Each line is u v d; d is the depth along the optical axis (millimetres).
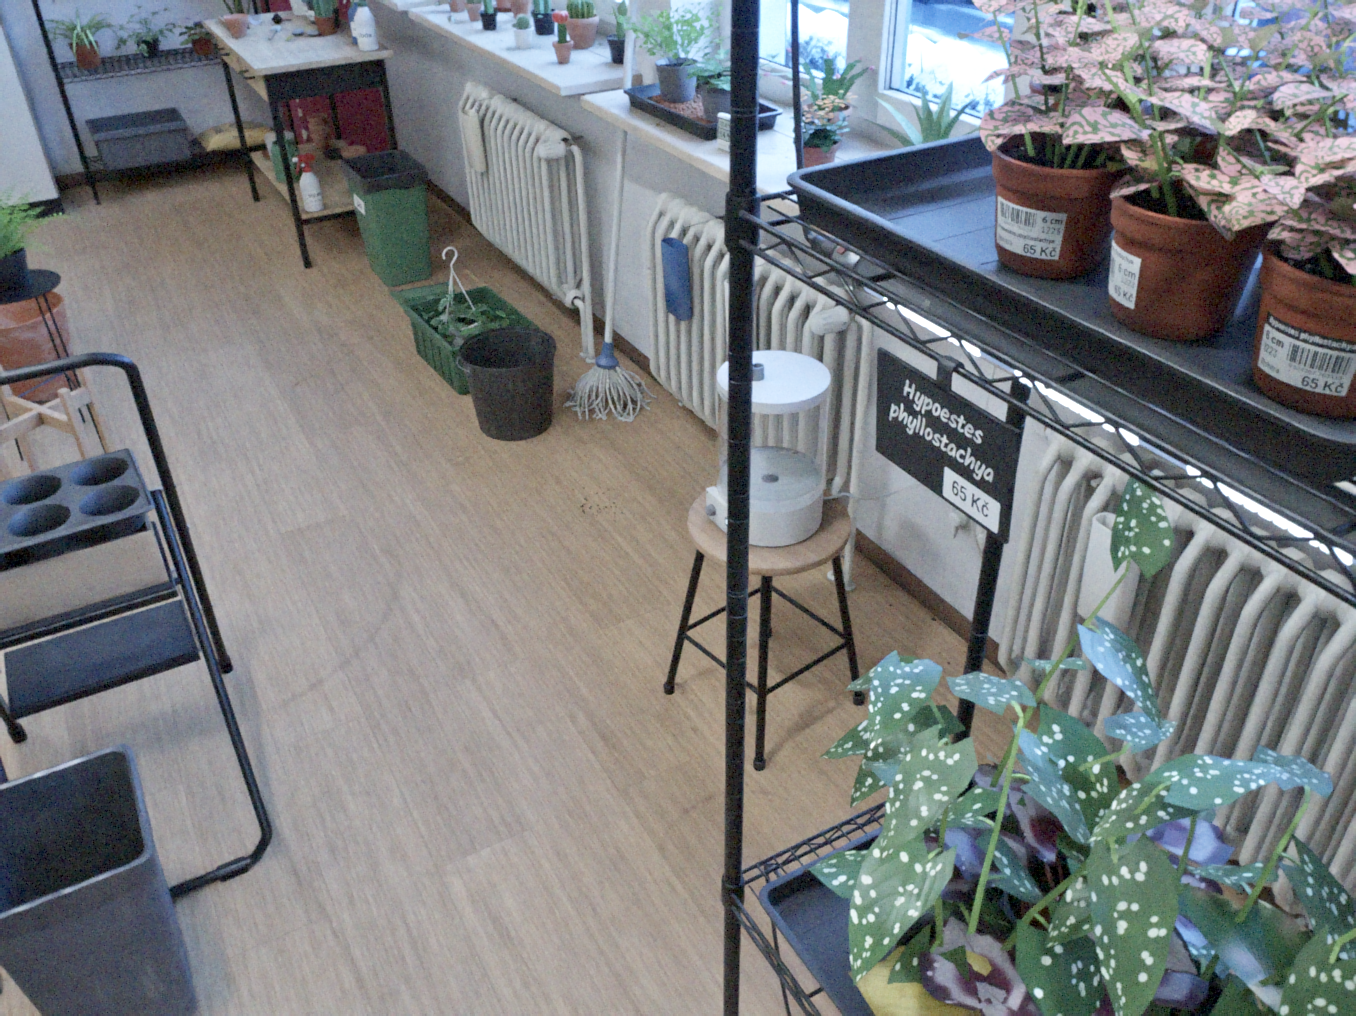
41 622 1918
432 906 1988
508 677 2471
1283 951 860
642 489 3081
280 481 3155
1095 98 573
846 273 694
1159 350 527
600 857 2067
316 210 4356
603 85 3055
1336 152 479
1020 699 925
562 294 3685
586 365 3702
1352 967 777
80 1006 1681
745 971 1870
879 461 2637
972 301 632
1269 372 530
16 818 1734
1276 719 1691
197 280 4370
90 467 2043
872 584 2712
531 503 3036
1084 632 1021
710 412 2940
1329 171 478
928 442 672
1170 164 563
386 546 2887
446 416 3441
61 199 5204
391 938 1936
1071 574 1908
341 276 4372
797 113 820
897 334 667
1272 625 1654
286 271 4426
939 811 797
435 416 3442
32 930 1549
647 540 2884
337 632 2610
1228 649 1754
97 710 2414
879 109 2461
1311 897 860
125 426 3432
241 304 4171
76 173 5327
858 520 2791
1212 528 1673
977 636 1200
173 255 4593
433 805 2177
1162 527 1006
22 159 4801
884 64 2422
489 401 3228
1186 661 1738
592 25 3312
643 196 3311
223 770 2264
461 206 4833
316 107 5329
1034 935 912
